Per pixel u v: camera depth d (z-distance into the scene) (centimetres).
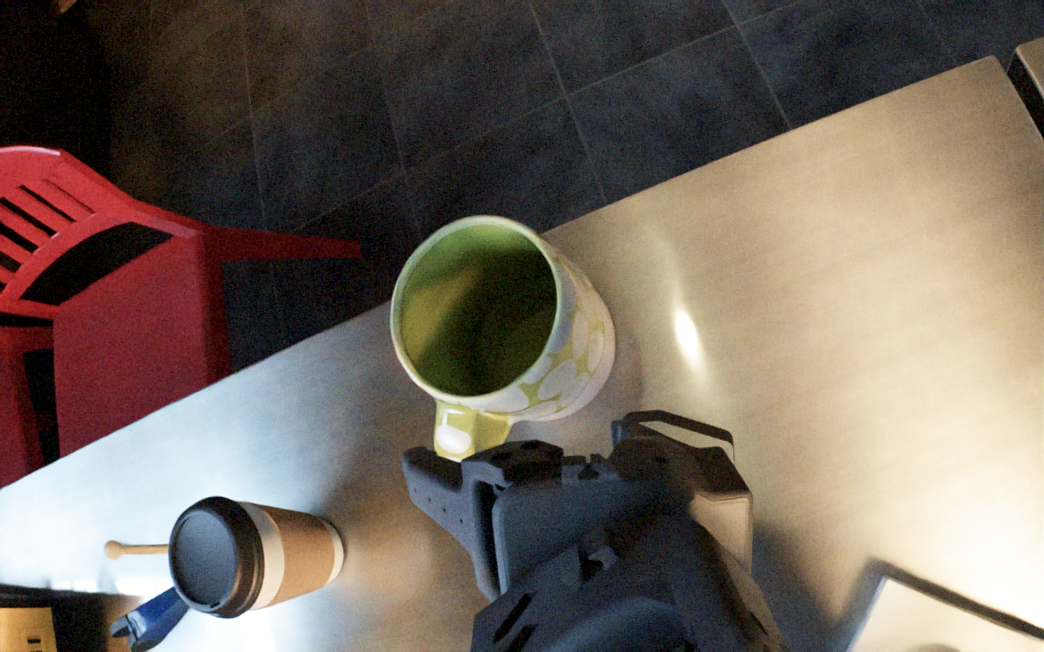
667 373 40.7
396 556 44.0
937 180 37.4
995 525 33.0
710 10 131.0
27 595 52.2
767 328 39.3
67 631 53.3
